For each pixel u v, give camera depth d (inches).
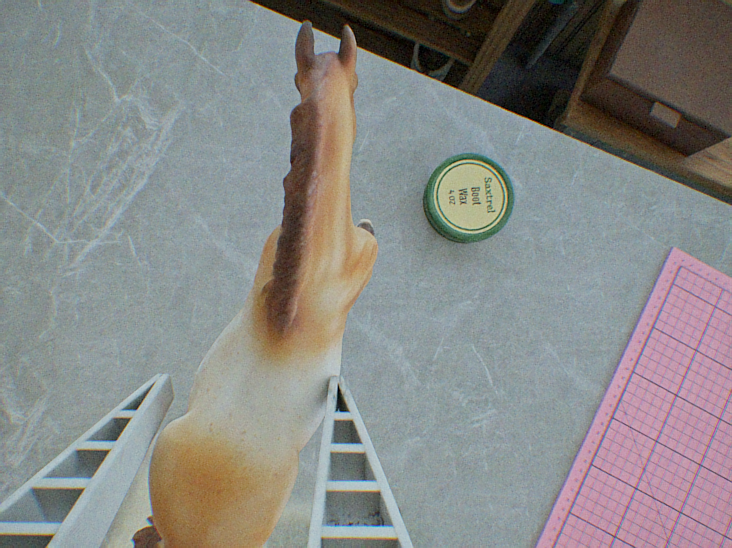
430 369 19.03
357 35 44.32
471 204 18.59
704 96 23.33
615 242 20.08
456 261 19.51
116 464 5.62
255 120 19.46
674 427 19.40
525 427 19.09
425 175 19.76
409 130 19.89
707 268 20.14
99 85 19.13
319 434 18.49
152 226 18.77
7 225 18.38
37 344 18.06
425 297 19.28
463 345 19.21
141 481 17.87
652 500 19.06
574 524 18.75
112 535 17.63
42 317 18.16
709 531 19.11
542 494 18.89
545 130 20.32
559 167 20.21
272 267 6.46
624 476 19.07
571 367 19.45
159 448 6.45
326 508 5.27
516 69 57.17
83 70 19.14
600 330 19.68
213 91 19.44
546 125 52.23
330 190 5.88
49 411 17.87
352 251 7.03
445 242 19.55
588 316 19.70
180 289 18.62
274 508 6.54
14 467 17.60
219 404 6.47
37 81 18.97
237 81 19.55
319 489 5.20
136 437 6.09
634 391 19.42
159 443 6.47
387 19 35.69
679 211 20.41
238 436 6.32
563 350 19.49
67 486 5.24
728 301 20.07
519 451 18.98
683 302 19.92
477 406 19.03
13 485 17.55
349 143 5.95
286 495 6.63
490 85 56.75
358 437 5.99
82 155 18.83
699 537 19.06
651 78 23.21
